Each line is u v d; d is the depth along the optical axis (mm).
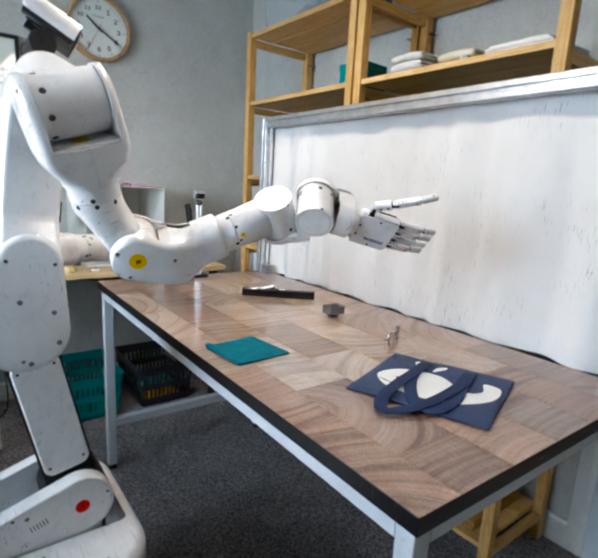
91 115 742
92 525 1057
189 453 2048
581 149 1087
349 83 1713
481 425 801
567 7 1121
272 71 2741
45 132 703
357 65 1674
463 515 654
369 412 835
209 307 1480
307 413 819
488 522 1406
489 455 718
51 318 910
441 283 1401
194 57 2683
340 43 2205
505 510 1602
